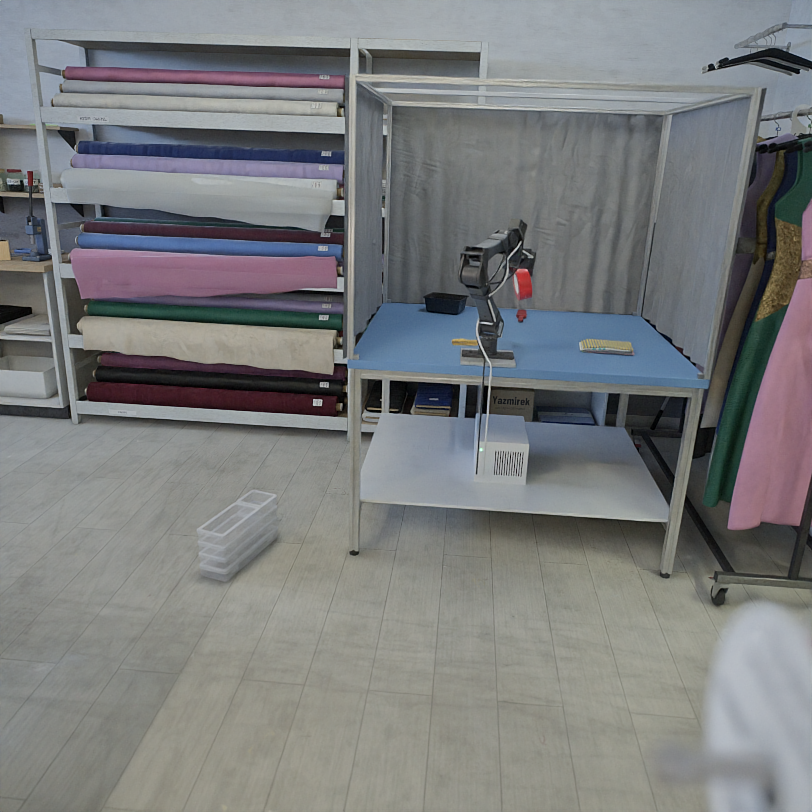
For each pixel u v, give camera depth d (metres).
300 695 2.101
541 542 3.000
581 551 2.943
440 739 1.961
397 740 1.952
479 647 2.338
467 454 3.268
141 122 3.518
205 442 3.891
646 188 3.363
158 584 2.608
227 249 3.765
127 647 2.274
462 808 1.755
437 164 3.402
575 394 4.333
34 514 3.066
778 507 2.533
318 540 2.948
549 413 4.183
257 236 3.798
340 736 1.958
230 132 4.025
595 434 3.572
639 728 2.027
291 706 2.058
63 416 4.142
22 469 3.484
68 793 1.754
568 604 2.585
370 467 3.092
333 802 1.758
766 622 0.326
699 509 3.346
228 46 3.630
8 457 3.610
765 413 2.429
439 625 2.441
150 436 3.942
